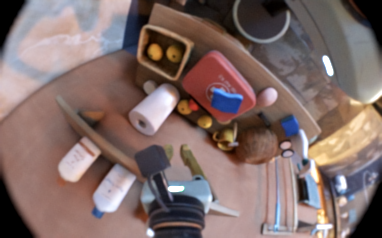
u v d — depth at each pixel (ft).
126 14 1.952
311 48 2.193
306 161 1.096
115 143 1.342
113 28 1.932
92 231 0.623
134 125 1.500
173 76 1.518
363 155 2.544
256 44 2.876
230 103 1.261
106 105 1.577
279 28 1.936
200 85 1.356
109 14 1.585
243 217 1.390
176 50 1.274
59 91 1.248
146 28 1.134
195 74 1.288
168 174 1.423
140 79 1.959
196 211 0.332
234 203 1.505
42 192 0.527
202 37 1.233
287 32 2.287
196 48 1.342
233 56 1.253
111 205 0.696
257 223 1.379
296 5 0.245
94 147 0.900
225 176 1.760
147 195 0.374
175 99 1.774
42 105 0.983
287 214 1.686
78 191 0.799
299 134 1.391
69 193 0.727
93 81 1.687
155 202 0.344
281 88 1.245
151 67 1.457
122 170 0.920
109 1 1.359
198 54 1.383
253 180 1.939
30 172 0.528
